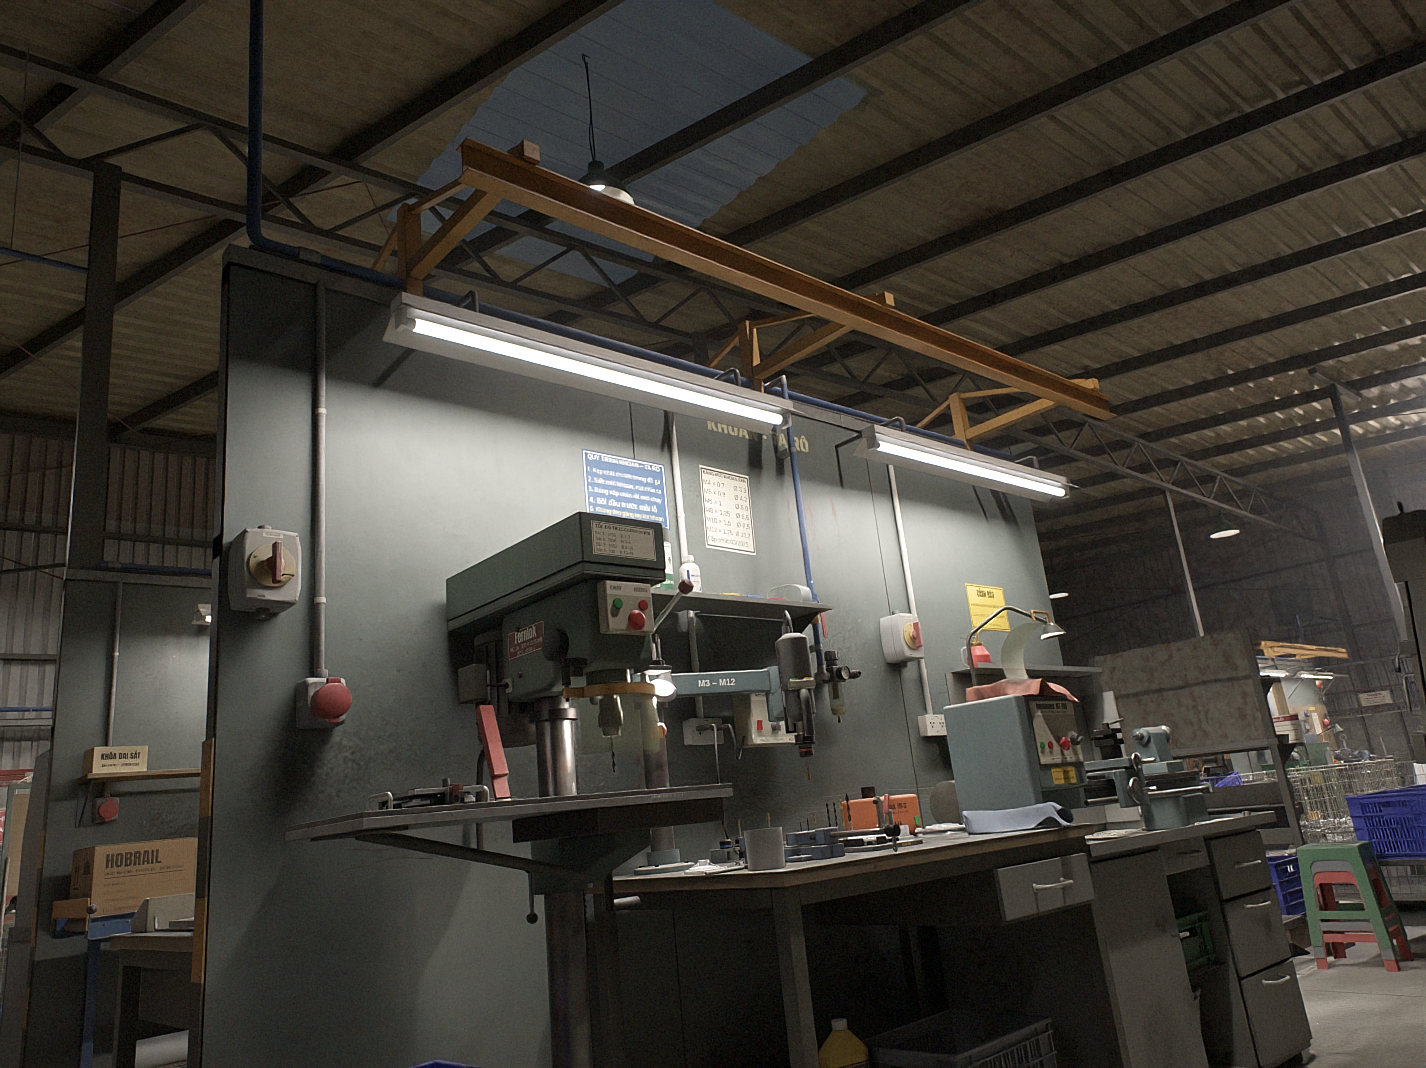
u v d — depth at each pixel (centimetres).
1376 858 499.9
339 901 208.4
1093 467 1452.1
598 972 238.0
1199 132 729.4
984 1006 297.7
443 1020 215.9
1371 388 1203.5
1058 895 254.1
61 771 431.1
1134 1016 276.1
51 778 428.2
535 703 217.9
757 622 311.7
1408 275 980.6
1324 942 487.1
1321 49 661.8
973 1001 300.6
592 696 195.2
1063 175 762.8
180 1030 434.2
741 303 848.0
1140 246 863.7
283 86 577.4
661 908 223.5
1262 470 1474.5
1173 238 850.4
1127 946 283.4
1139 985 281.9
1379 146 784.5
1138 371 1143.2
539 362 243.6
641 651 205.0
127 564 470.5
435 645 238.0
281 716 210.7
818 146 689.3
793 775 304.0
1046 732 305.5
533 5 541.2
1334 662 1666.7
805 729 220.9
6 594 892.0
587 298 845.8
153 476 998.0
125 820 441.3
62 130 590.0
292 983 198.7
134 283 733.9
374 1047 205.4
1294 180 809.3
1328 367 1173.9
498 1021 223.7
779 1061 271.6
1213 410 1272.6
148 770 452.1
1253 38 642.3
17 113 503.6
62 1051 406.9
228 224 680.8
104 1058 415.0
